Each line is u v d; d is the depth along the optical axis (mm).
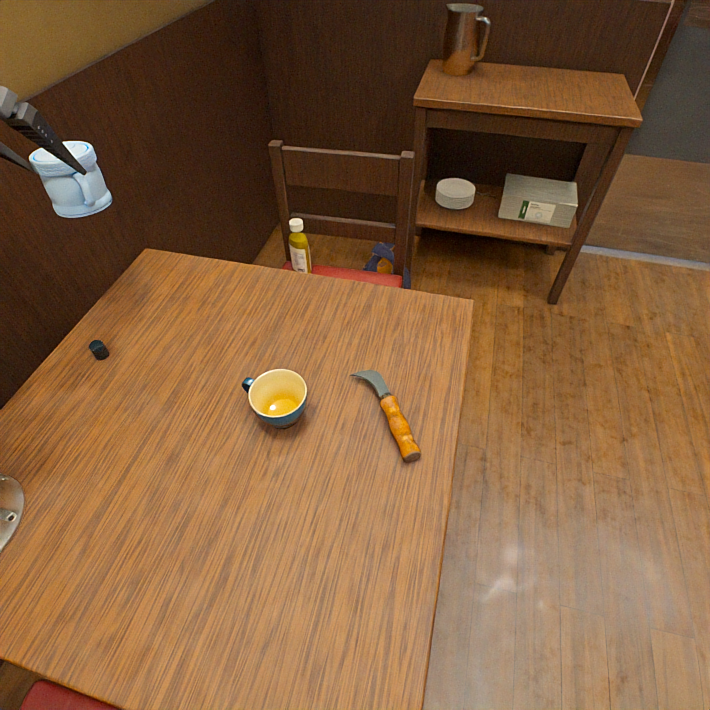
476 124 1516
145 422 752
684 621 1184
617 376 1729
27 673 1136
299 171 1235
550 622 1194
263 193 2195
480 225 1854
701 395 1662
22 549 619
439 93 1510
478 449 1538
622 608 1210
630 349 1817
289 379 747
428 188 2053
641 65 1594
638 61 1588
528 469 1486
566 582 1258
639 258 2202
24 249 1011
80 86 1070
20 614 565
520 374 1745
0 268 963
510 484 1453
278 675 520
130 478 687
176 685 515
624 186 1977
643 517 1371
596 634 1172
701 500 1401
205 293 961
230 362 834
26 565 605
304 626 553
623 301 2002
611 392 1680
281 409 753
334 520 640
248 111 1894
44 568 602
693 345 1824
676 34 1534
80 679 519
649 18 1487
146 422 752
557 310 1971
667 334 1867
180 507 656
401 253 1362
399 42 1746
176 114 1441
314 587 582
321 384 797
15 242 986
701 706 1058
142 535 630
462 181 1959
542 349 1826
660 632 1170
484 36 1503
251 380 733
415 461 697
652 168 1890
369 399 775
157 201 1435
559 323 1919
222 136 1735
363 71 1861
